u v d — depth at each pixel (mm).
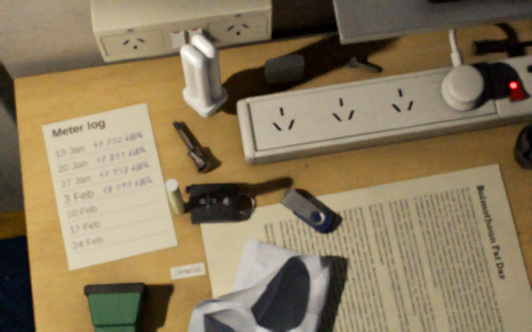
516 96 968
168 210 974
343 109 968
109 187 980
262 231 969
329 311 949
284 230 969
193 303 951
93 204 975
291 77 999
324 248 965
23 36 950
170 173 985
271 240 967
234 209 961
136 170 985
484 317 949
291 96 971
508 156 992
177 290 954
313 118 966
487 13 866
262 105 969
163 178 983
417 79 977
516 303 952
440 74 979
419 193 981
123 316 917
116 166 985
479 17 855
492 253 965
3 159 1254
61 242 965
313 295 938
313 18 1013
